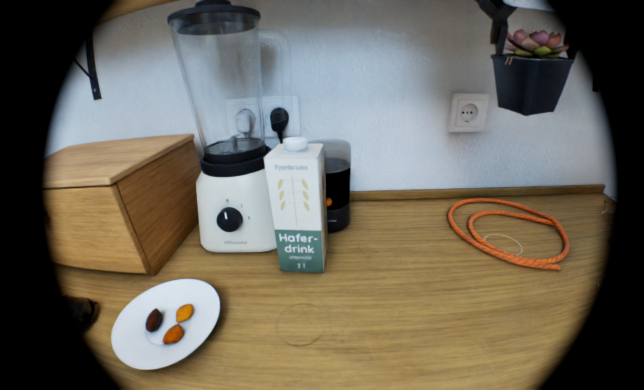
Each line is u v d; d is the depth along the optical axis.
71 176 0.305
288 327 0.302
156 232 0.391
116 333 0.262
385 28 0.457
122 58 0.472
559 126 0.529
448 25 0.451
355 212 0.550
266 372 0.251
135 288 0.356
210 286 0.338
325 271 0.390
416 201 0.587
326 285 0.364
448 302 0.325
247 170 0.395
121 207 0.318
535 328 0.273
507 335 0.271
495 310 0.306
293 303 0.336
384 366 0.254
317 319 0.312
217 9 0.288
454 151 0.560
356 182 0.595
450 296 0.334
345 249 0.436
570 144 0.546
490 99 0.509
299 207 0.338
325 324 0.305
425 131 0.542
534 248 0.411
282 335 0.292
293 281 0.372
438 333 0.285
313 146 0.355
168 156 0.429
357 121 0.534
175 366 0.251
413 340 0.279
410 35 0.462
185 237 0.477
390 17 0.449
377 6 0.441
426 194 0.592
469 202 0.569
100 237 0.335
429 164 0.574
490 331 0.279
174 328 0.281
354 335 0.290
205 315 0.302
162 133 0.544
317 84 0.503
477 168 0.577
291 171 0.316
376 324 0.302
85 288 0.346
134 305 0.305
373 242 0.452
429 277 0.369
